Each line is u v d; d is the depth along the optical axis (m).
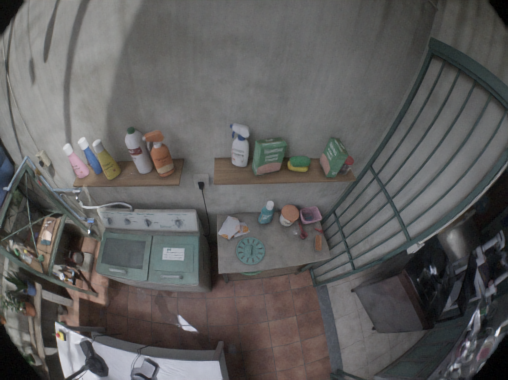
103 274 0.780
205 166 0.913
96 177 0.680
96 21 0.253
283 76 0.593
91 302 1.054
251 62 0.538
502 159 0.159
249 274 1.379
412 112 0.631
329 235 1.497
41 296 0.482
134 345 0.817
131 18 0.310
